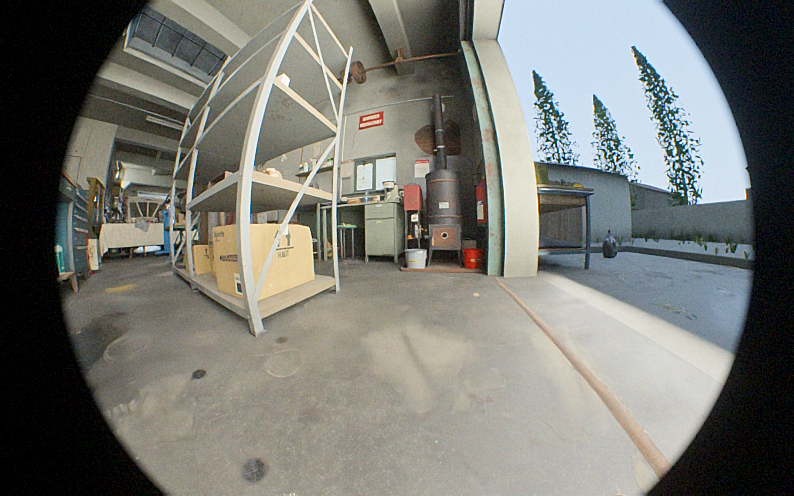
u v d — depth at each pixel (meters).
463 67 1.956
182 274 0.760
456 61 2.168
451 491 0.099
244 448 0.109
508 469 0.113
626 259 1.294
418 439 0.200
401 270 1.641
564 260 1.714
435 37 1.785
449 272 1.540
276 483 0.077
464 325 0.625
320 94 0.946
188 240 0.690
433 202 1.772
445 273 1.518
